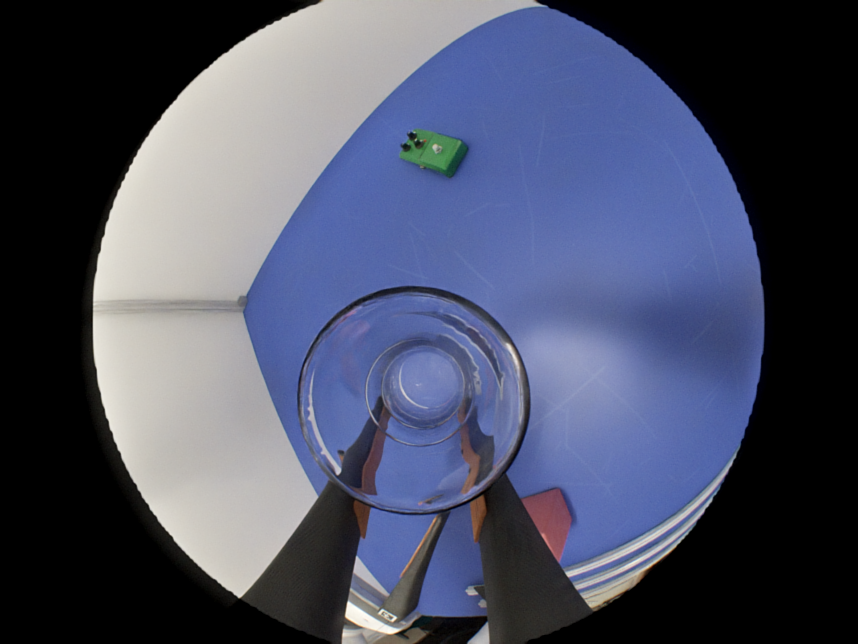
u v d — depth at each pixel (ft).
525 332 1.404
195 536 1.134
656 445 1.028
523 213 1.388
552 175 1.293
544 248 1.341
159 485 1.173
